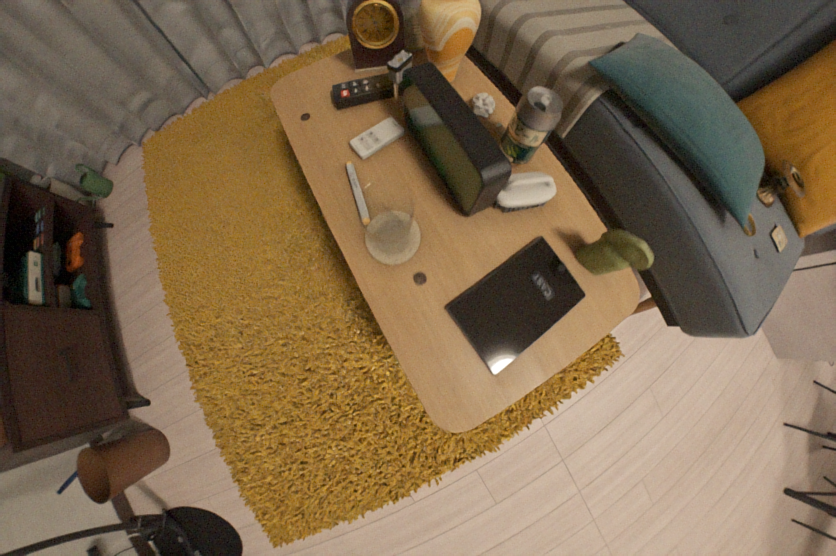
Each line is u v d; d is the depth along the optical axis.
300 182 0.794
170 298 0.705
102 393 0.510
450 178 0.346
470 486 0.629
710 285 0.387
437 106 0.278
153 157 0.830
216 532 0.572
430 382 0.328
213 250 0.740
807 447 0.582
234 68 0.861
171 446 0.632
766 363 0.680
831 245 0.392
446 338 0.340
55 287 0.568
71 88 0.522
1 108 0.387
